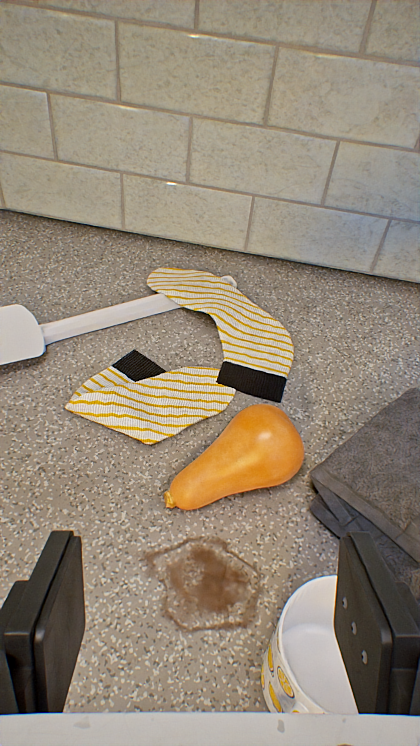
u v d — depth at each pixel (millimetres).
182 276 674
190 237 715
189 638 423
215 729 81
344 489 470
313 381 594
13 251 692
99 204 705
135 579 448
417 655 117
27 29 574
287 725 81
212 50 556
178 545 467
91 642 416
